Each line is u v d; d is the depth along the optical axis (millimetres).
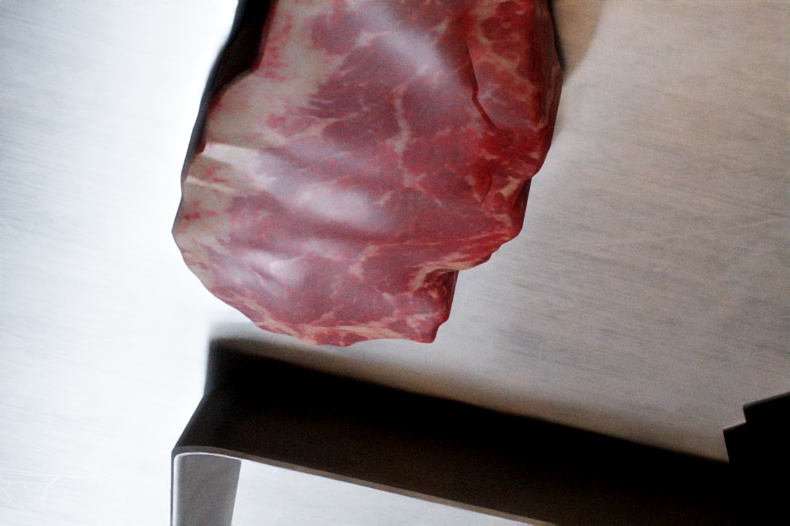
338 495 412
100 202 283
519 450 348
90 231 296
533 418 342
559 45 208
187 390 372
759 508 137
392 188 227
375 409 350
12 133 265
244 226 250
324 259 257
